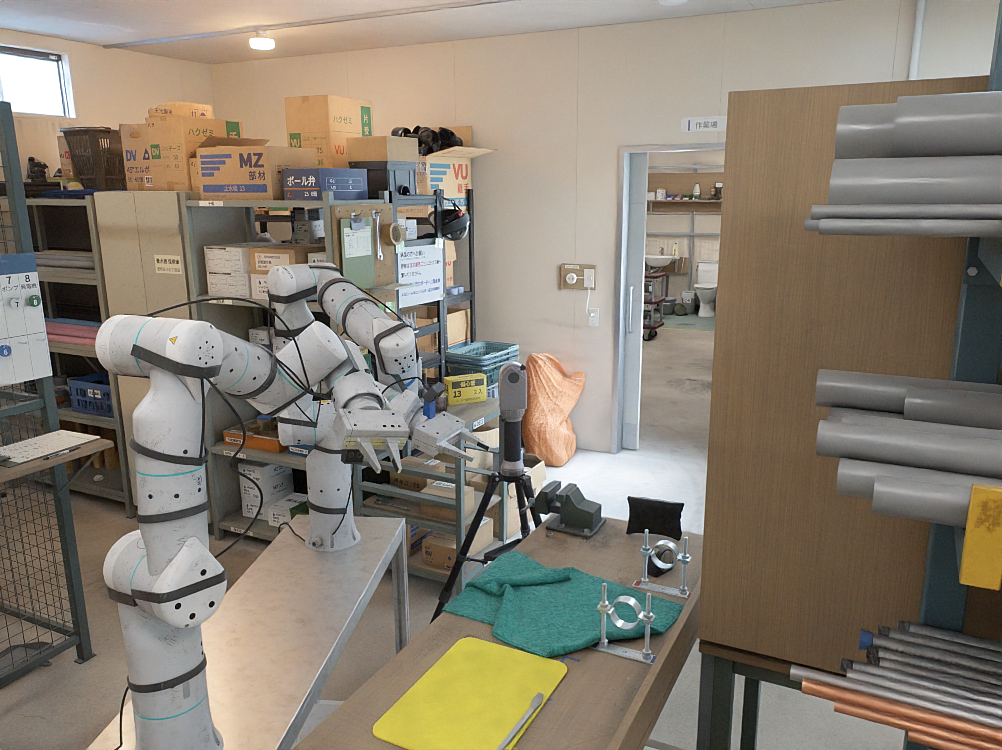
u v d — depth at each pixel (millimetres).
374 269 3674
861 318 1409
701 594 1663
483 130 5444
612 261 5229
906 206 907
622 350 5395
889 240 1363
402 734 1438
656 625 1786
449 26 4934
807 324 1452
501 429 3738
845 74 4395
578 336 5454
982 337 1206
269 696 1625
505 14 4600
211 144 4401
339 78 5877
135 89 5824
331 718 1490
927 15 4170
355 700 1541
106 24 4842
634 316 5359
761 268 1468
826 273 1419
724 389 1547
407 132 5193
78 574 3080
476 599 1903
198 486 1289
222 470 4251
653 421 6268
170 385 1239
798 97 1379
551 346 5564
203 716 1429
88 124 5527
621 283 5233
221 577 1330
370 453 1516
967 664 1224
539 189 5352
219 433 4206
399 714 1493
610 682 1591
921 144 996
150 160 4521
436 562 3608
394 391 1954
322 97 4057
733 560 1615
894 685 1173
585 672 1624
